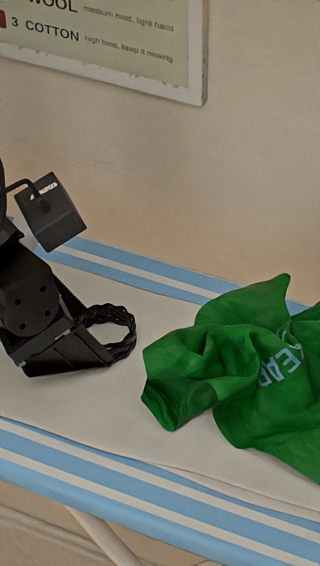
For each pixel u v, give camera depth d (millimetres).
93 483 1361
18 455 1389
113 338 1514
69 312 1512
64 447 1397
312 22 1418
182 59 1509
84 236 1763
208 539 1309
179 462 1378
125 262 1612
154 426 1416
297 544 1302
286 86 1483
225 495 1349
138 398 1446
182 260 1712
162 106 1576
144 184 1662
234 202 1617
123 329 1524
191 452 1388
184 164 1615
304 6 1410
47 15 1554
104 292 1570
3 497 2218
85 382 1464
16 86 1656
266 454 1386
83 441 1400
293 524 1321
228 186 1606
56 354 1432
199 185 1625
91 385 1460
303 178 1550
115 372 1475
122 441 1399
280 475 1365
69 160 1693
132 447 1393
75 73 1581
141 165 1646
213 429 1412
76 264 1610
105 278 1590
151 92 1549
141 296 1565
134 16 1501
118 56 1546
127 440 1401
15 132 1704
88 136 1655
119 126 1623
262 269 1662
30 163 1726
